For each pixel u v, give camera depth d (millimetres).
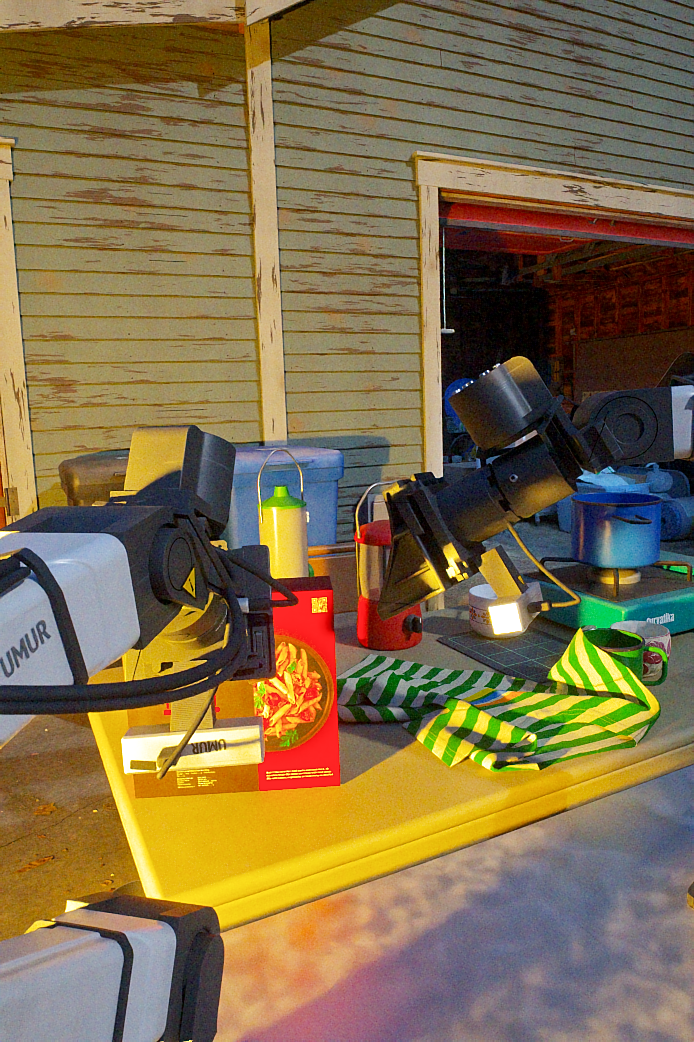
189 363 2974
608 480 5708
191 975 364
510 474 572
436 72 3271
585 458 545
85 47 2654
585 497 1303
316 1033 465
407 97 3220
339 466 2638
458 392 567
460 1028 464
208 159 2894
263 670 510
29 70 2585
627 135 3772
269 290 3046
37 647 263
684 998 479
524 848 657
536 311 11403
